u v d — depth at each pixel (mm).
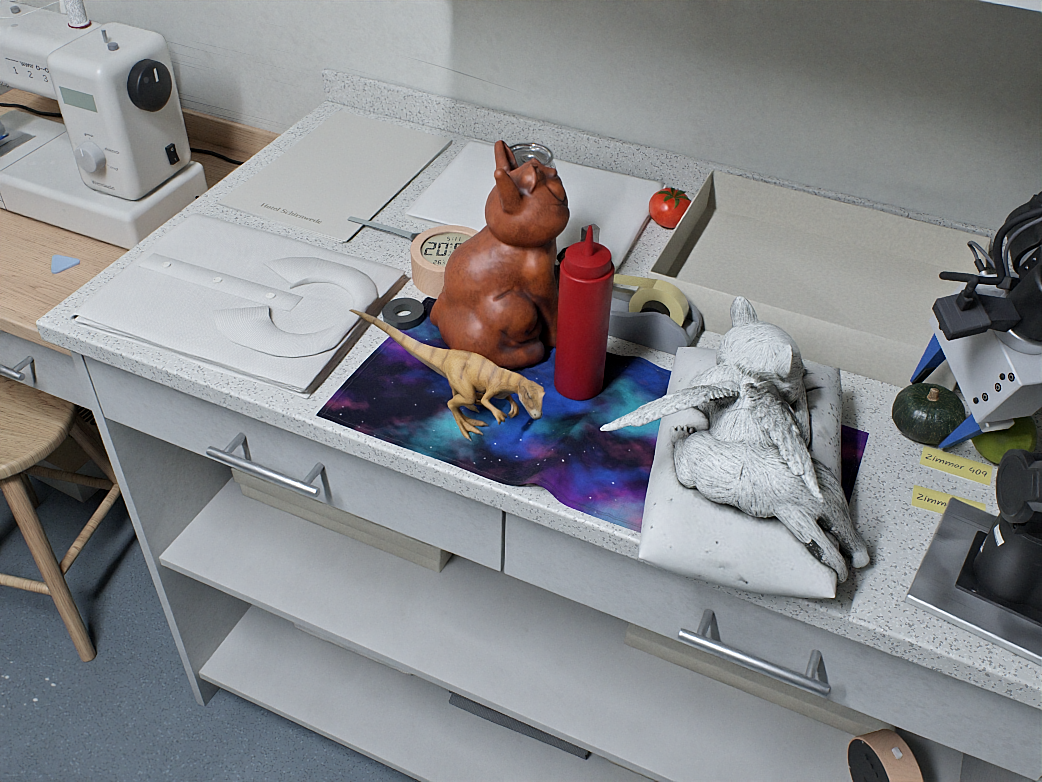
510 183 1022
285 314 1176
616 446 1058
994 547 894
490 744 1667
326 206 1375
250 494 1620
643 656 1428
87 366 1260
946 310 871
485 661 1416
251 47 1629
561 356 1078
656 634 1420
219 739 1770
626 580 1062
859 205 1336
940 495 1019
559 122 1471
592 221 1352
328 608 1475
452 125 1537
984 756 992
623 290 1206
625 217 1361
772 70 1290
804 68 1271
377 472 1134
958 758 1326
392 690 1736
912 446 1071
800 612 931
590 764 1646
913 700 986
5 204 1581
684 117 1382
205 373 1130
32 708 1805
